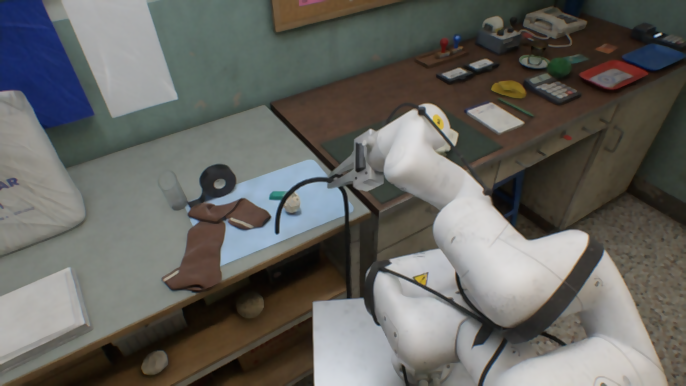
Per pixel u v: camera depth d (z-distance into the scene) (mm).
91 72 1112
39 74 1009
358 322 972
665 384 419
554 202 1912
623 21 1953
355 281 1248
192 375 1078
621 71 1548
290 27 1318
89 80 1120
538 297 428
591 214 2128
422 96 1457
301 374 1389
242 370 1397
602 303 447
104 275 926
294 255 1241
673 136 1956
